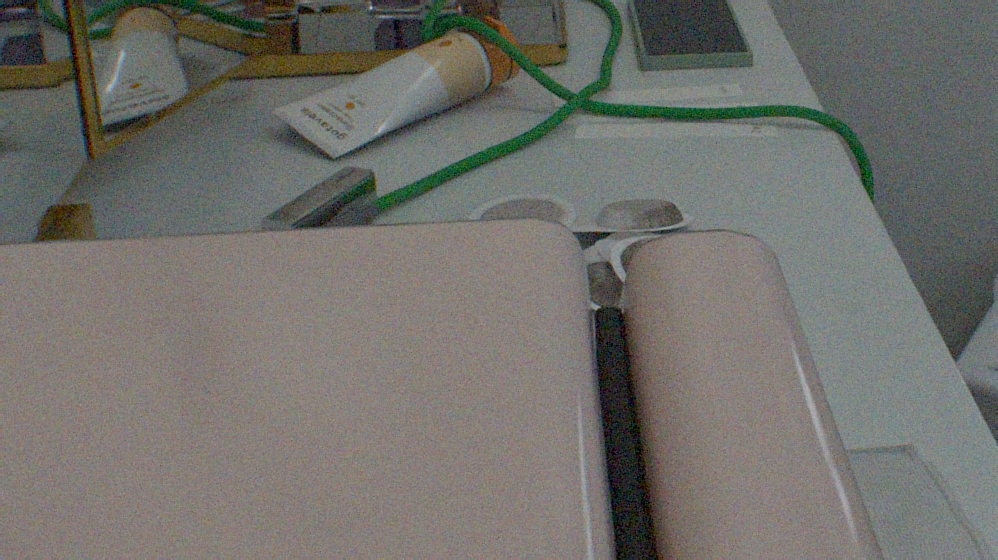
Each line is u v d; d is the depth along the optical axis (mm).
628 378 177
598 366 186
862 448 631
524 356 160
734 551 135
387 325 165
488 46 993
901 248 1748
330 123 937
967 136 1709
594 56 1094
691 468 148
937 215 1739
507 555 129
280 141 943
